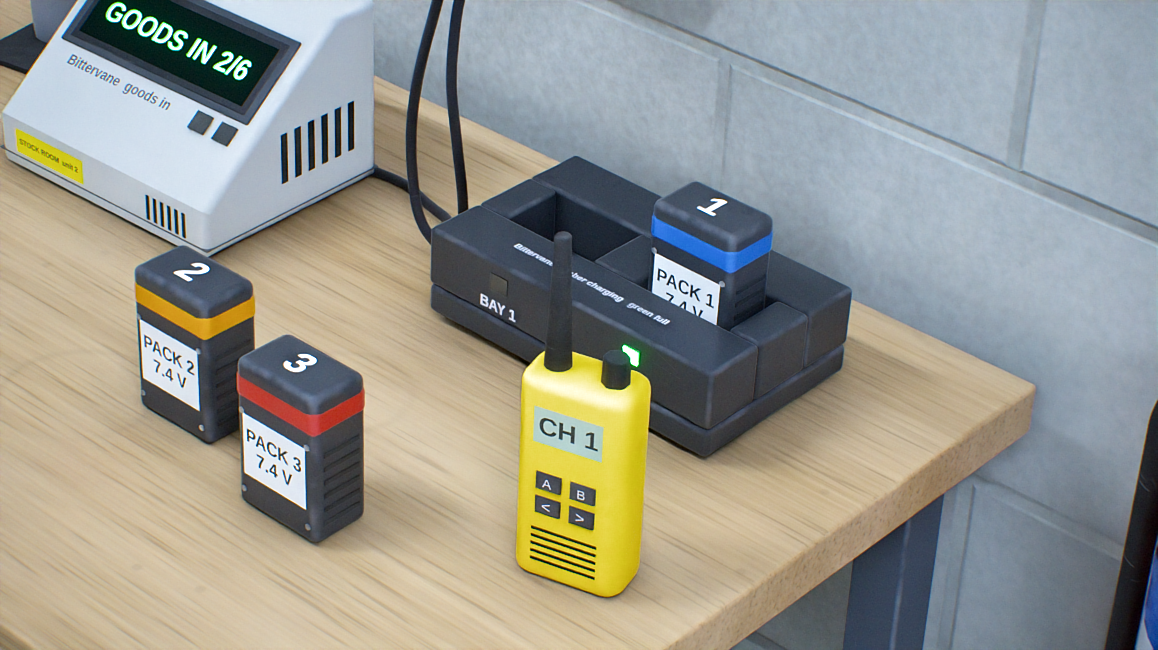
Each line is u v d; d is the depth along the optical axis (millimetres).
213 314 1331
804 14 1498
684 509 1341
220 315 1335
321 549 1302
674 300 1402
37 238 1541
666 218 1382
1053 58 1393
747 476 1368
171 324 1349
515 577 1289
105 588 1270
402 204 1590
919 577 1504
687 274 1387
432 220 1576
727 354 1358
